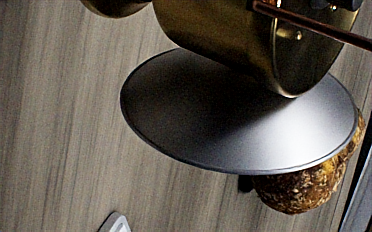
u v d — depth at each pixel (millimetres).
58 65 381
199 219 558
